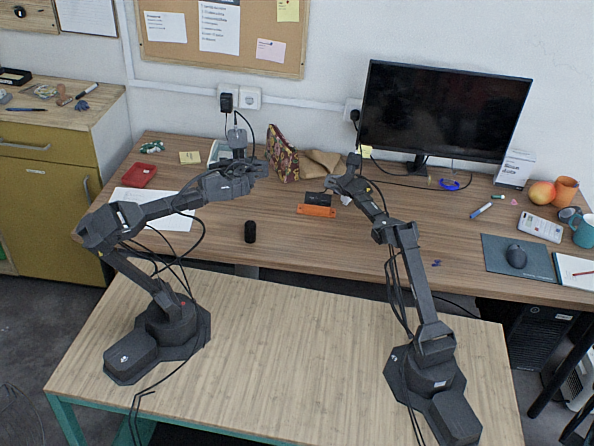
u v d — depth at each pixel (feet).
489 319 6.146
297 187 5.999
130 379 3.934
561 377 5.886
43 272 7.358
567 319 5.240
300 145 6.749
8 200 6.500
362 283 8.183
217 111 6.560
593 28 5.393
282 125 6.584
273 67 6.041
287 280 8.101
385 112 5.637
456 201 6.037
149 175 5.825
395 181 6.268
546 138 6.278
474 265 5.175
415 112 5.599
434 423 3.850
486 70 5.815
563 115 6.059
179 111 6.625
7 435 5.822
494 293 4.931
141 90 6.489
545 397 6.184
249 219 5.462
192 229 5.260
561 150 6.360
